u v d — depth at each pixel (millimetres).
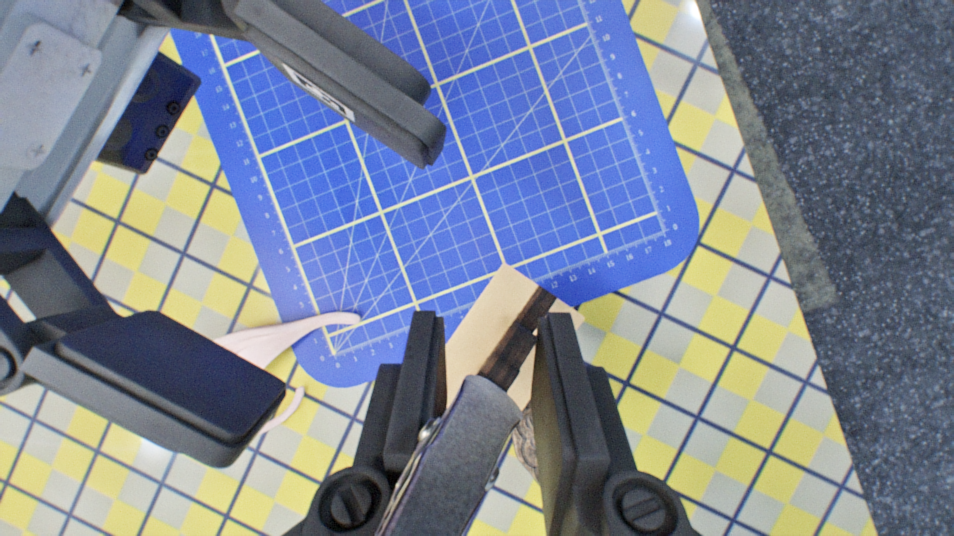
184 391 87
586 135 220
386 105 78
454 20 221
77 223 238
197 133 233
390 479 73
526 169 222
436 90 223
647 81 218
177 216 235
